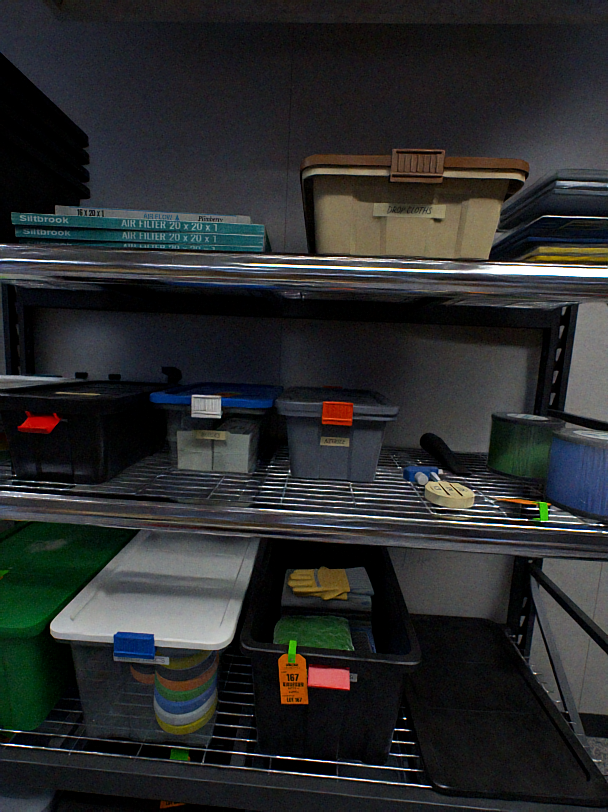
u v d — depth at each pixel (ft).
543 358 4.092
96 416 2.576
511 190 2.276
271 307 4.079
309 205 2.721
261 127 4.061
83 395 2.827
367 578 3.918
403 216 2.236
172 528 2.471
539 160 3.956
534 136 3.930
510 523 2.415
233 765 2.874
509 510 4.451
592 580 4.506
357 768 3.316
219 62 4.001
